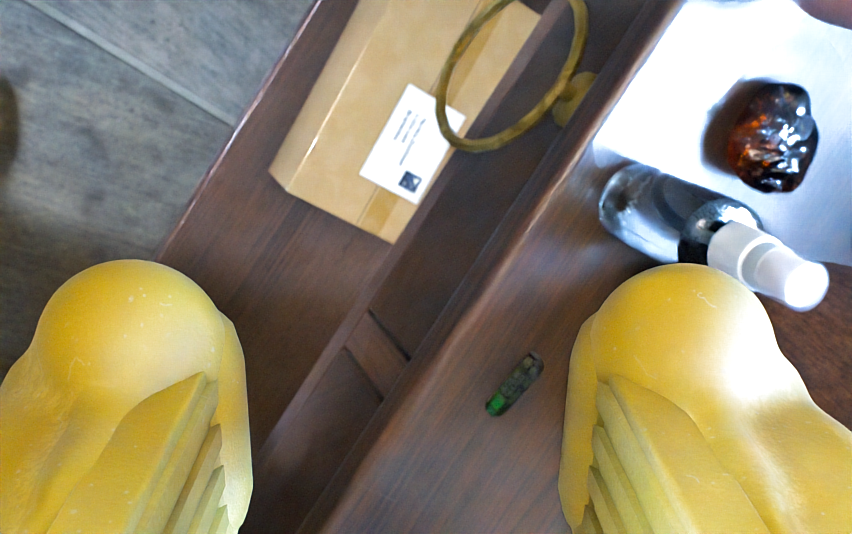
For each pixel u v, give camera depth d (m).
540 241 0.454
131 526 0.078
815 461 0.087
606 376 0.098
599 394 0.099
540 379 0.478
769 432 0.091
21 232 1.151
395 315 0.562
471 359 0.461
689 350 0.093
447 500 0.482
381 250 1.124
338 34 1.030
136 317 0.093
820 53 0.474
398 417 0.460
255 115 1.027
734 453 0.085
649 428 0.089
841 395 0.383
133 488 0.080
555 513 0.508
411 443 0.464
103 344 0.092
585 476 0.105
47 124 1.124
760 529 0.077
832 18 0.413
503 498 0.493
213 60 1.164
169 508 0.085
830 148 0.494
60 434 0.088
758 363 0.095
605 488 0.100
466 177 0.572
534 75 0.565
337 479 0.474
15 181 1.131
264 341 1.110
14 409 0.093
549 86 0.546
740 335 0.094
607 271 0.472
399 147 1.000
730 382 0.093
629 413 0.092
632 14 0.513
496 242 0.461
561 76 0.509
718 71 0.458
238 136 1.028
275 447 0.608
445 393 0.462
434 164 1.019
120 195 1.176
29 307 1.181
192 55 1.155
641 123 0.452
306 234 1.087
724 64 0.458
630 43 0.450
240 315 1.091
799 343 0.406
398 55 0.970
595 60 0.521
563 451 0.108
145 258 1.210
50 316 0.095
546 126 0.529
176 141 1.179
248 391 1.123
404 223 1.029
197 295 0.098
